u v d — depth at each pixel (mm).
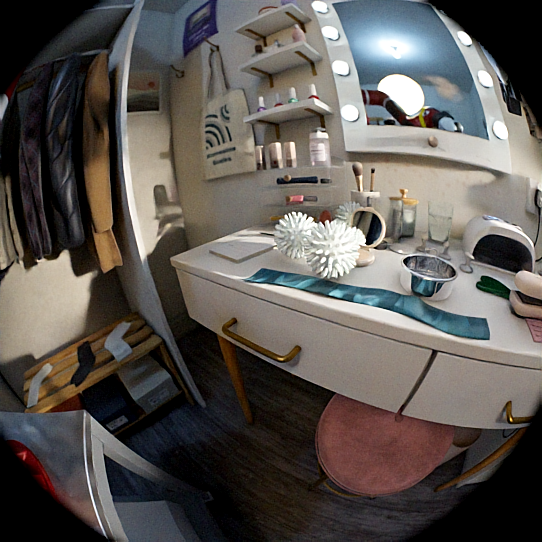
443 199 407
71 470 71
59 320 708
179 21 603
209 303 414
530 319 93
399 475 181
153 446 608
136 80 717
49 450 76
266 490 454
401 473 183
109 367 554
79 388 439
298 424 728
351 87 402
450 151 315
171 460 558
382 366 213
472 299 185
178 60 765
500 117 146
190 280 432
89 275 838
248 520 325
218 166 830
